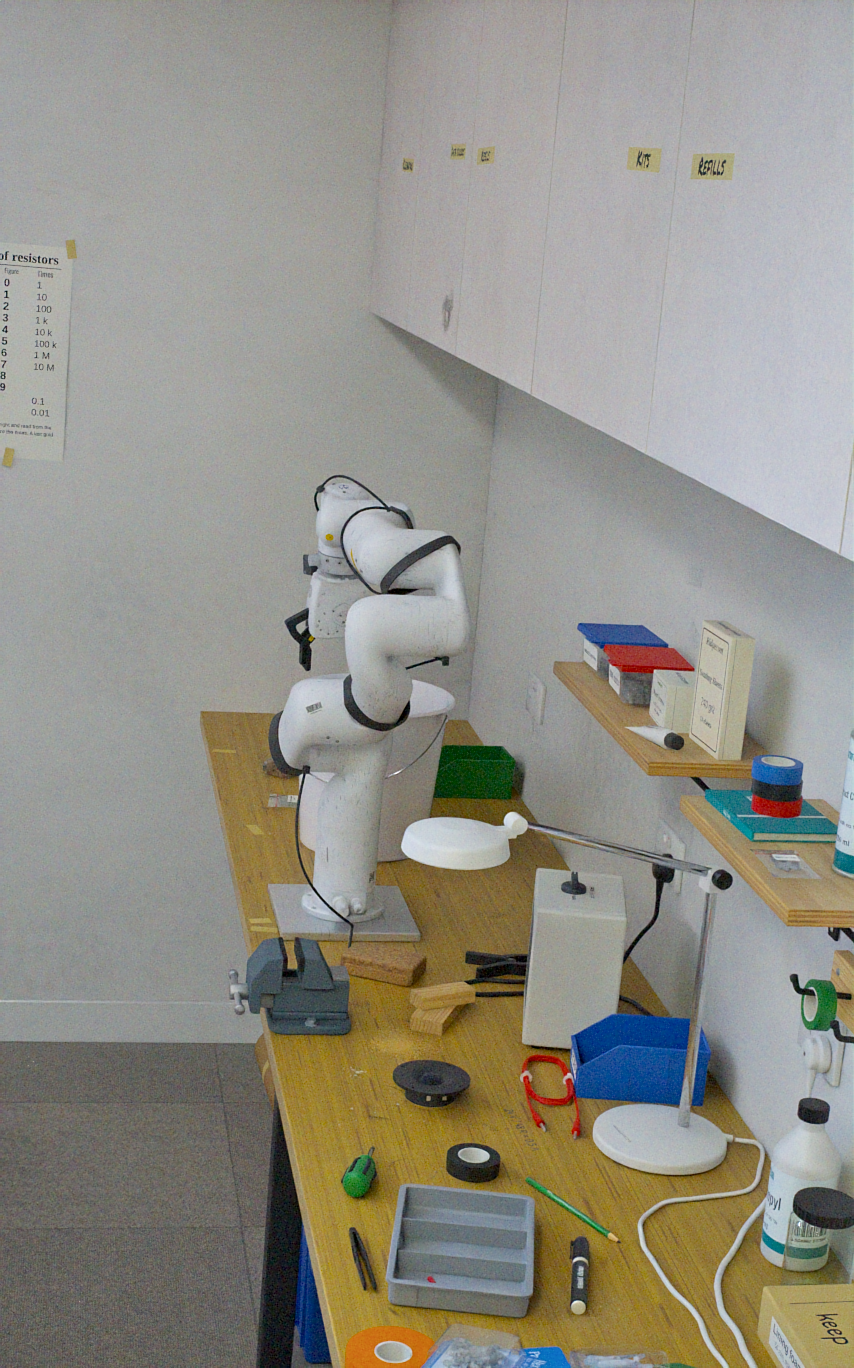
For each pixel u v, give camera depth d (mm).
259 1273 3457
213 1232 3579
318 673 4199
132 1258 3472
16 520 4019
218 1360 3194
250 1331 3281
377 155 3952
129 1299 3345
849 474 1510
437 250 3287
